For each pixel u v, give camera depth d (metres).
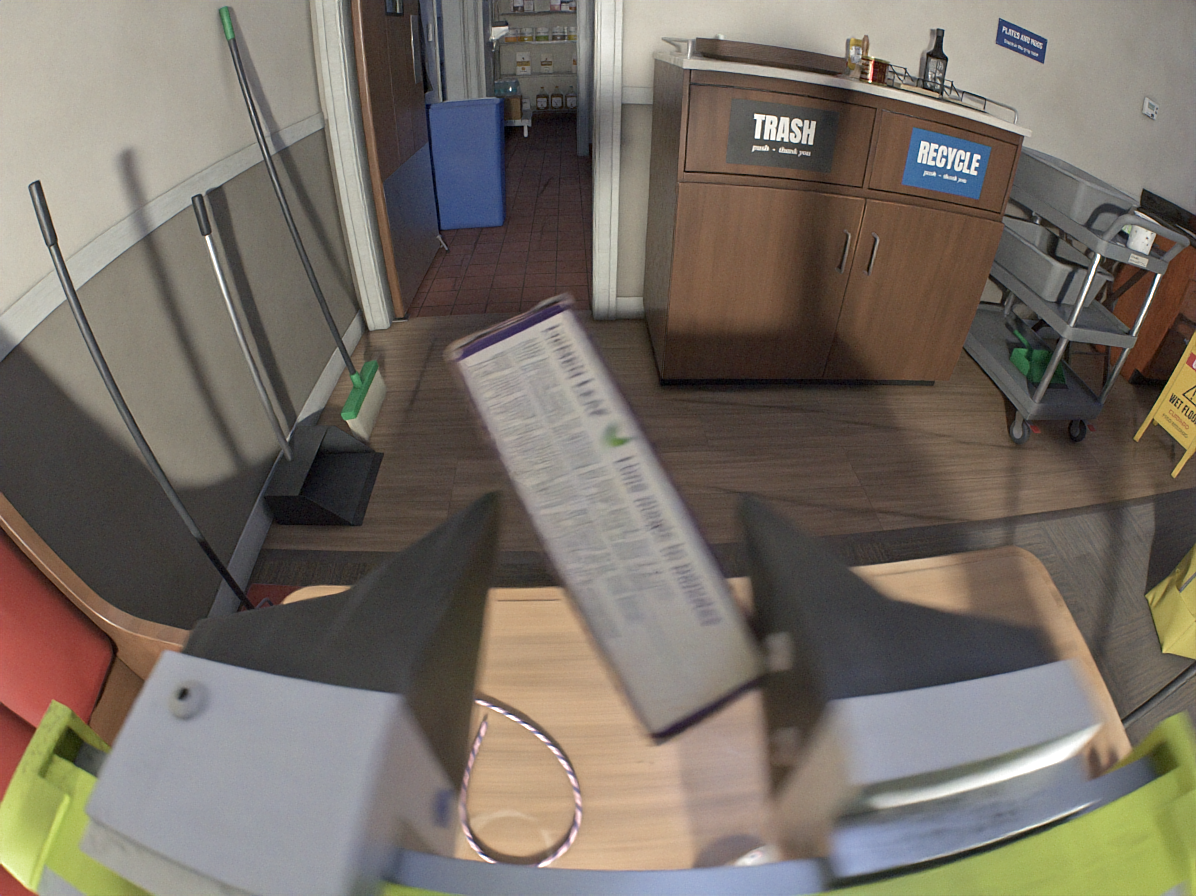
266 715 0.054
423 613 0.074
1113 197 1.263
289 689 0.057
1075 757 0.051
